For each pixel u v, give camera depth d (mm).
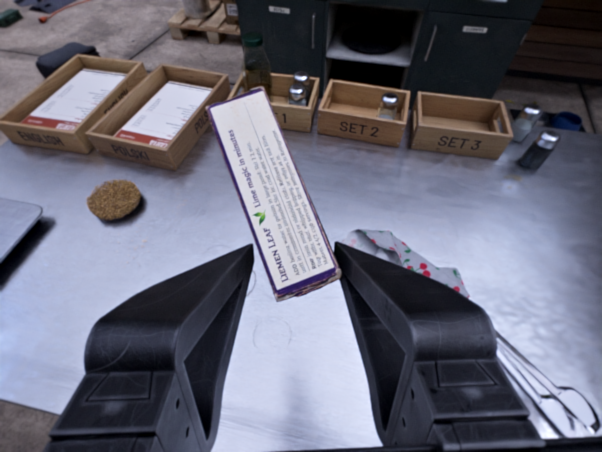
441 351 70
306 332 457
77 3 3306
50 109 708
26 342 444
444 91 1863
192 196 605
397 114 752
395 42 1938
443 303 78
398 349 106
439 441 59
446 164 666
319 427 389
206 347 106
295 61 1900
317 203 599
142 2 3355
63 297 483
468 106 714
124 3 3334
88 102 725
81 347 441
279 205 125
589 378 426
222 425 389
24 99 690
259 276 508
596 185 636
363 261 113
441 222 576
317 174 644
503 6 1489
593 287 504
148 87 753
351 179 637
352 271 117
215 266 109
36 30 2948
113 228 559
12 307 473
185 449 74
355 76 2238
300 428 389
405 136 718
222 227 563
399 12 2054
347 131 694
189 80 796
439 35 1638
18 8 3227
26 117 692
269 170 127
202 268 107
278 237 123
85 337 449
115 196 573
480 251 541
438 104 723
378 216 583
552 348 448
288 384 417
